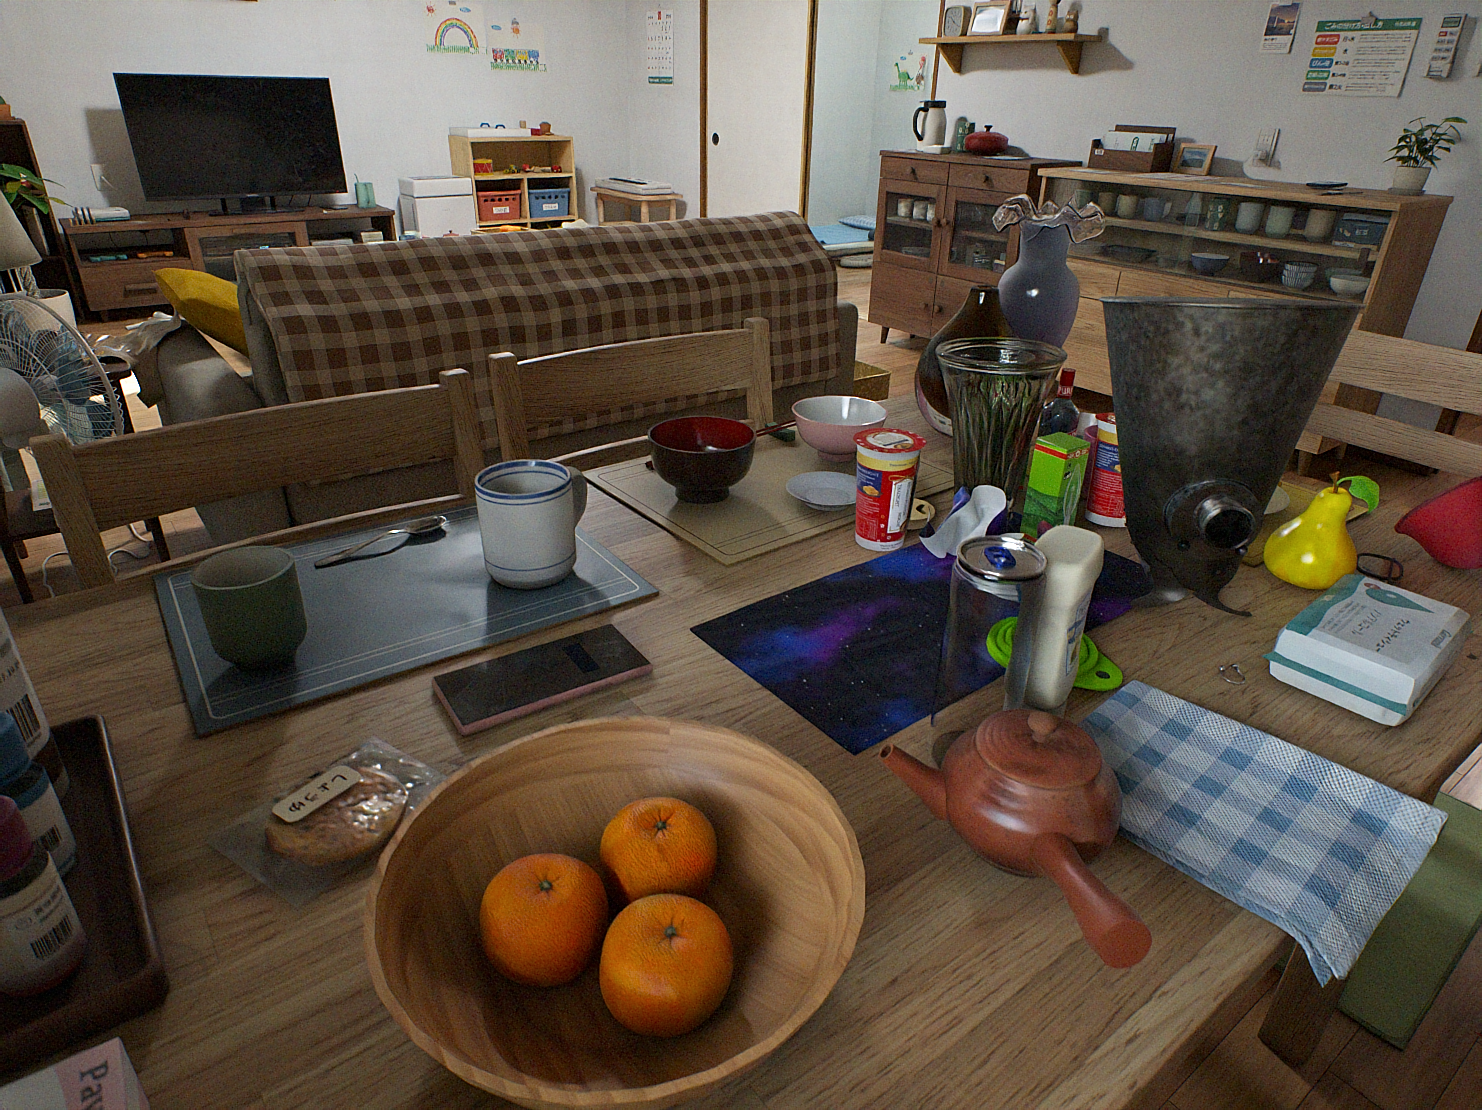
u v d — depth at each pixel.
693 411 2.508
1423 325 3.023
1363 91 2.983
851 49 7.267
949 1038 0.448
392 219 5.233
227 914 0.505
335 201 5.440
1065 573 0.586
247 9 4.844
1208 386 0.718
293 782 0.600
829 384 2.798
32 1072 0.423
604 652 0.728
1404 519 0.913
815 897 0.482
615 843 0.489
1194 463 0.751
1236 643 0.778
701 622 0.790
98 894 0.507
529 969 0.441
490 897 0.455
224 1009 0.454
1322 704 0.703
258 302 1.816
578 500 0.881
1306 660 0.701
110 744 0.598
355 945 0.489
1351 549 0.842
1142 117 3.570
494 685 0.685
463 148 5.534
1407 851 0.561
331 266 1.901
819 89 7.224
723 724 0.664
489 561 0.819
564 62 5.947
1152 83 3.507
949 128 4.290
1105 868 0.549
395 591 0.818
